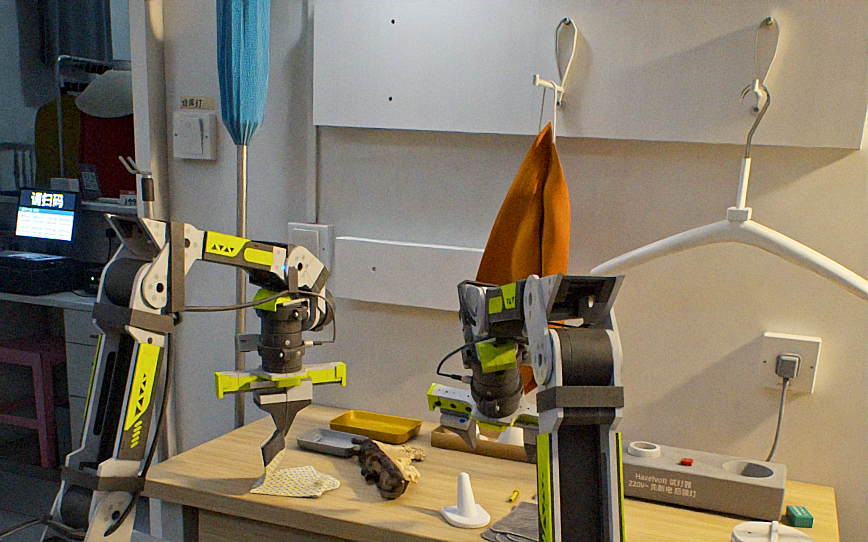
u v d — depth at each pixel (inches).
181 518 53.41
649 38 53.27
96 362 40.24
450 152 61.26
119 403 41.08
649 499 52.89
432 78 58.50
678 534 48.39
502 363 40.30
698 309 57.84
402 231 63.89
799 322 55.85
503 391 42.04
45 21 164.52
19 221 139.80
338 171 64.56
